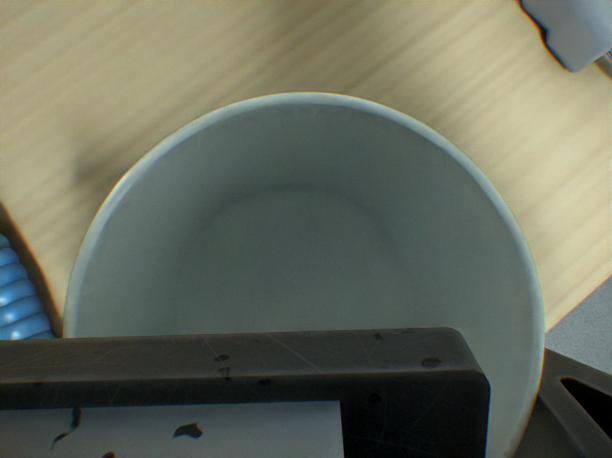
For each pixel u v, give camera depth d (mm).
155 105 161
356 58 167
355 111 82
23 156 156
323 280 154
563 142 170
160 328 123
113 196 76
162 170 84
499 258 89
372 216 145
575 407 75
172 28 164
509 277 86
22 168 156
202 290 148
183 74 163
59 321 153
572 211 168
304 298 153
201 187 111
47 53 160
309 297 153
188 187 104
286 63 165
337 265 155
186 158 88
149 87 161
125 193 77
